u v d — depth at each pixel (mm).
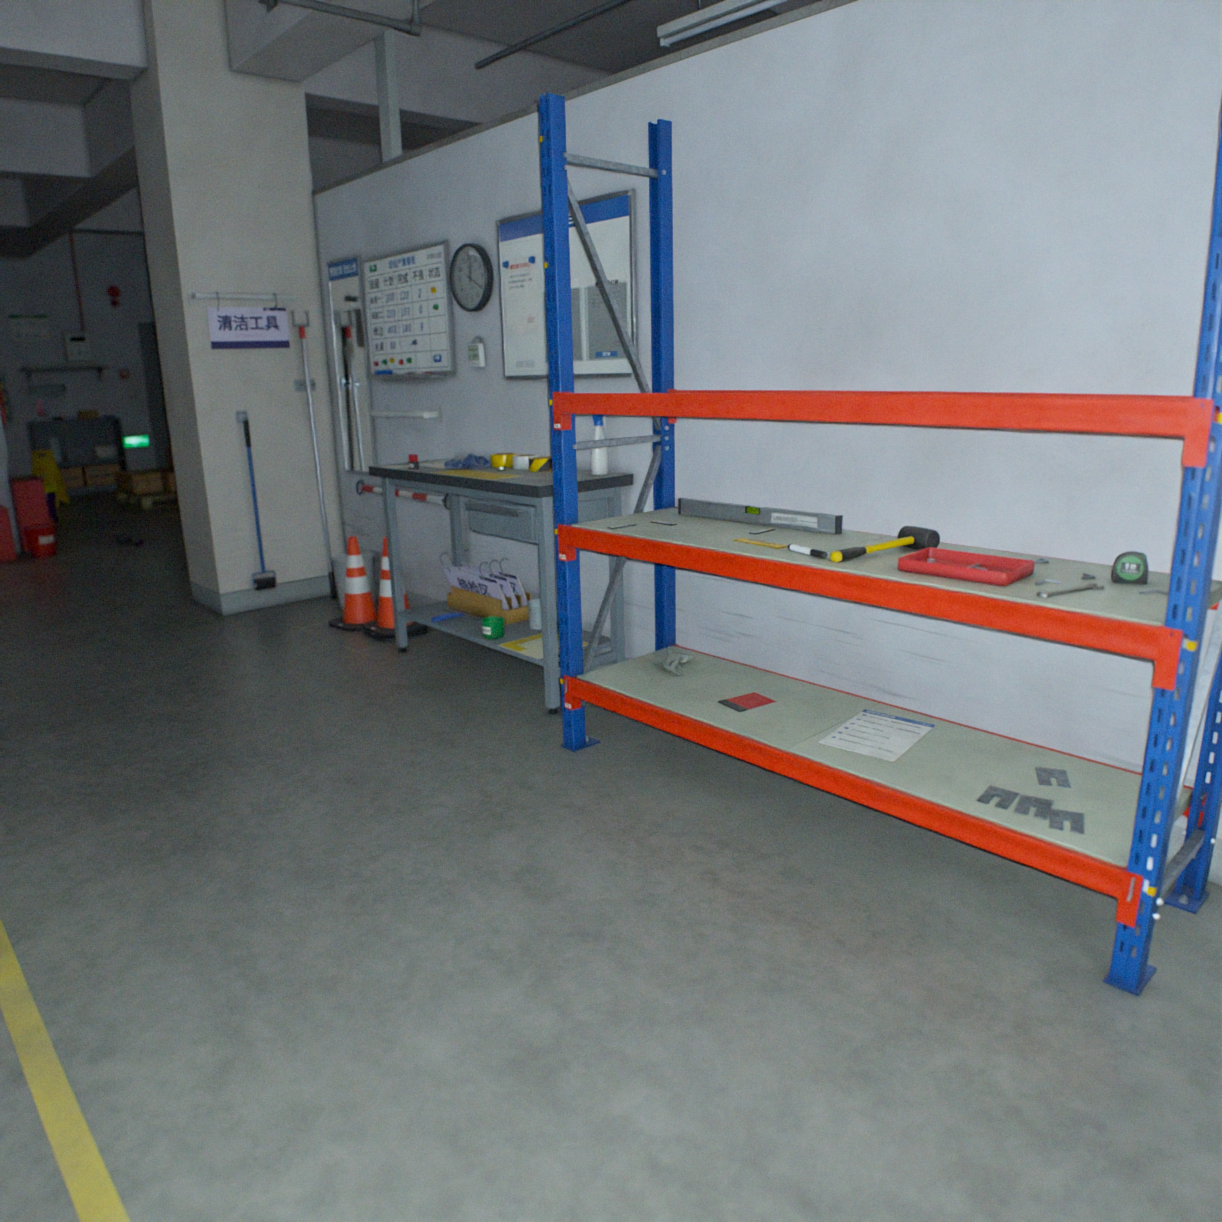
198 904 2147
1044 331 2165
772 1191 1348
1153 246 1949
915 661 2615
